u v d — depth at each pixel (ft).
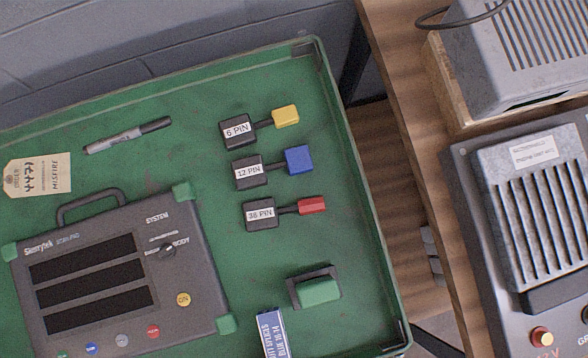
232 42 2.752
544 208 1.812
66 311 1.980
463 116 1.956
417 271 4.414
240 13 2.439
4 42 1.952
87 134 2.204
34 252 2.025
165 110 2.219
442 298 4.371
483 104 1.764
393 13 2.293
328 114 2.211
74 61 2.371
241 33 2.671
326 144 2.189
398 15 2.291
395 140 4.609
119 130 2.205
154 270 2.014
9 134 2.109
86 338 1.966
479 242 1.928
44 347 1.958
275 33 2.794
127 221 2.047
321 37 3.031
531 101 1.779
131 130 2.157
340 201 2.148
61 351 1.945
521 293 1.827
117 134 2.158
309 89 2.230
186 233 2.039
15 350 2.041
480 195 1.952
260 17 2.545
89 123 2.212
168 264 2.018
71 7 1.900
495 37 1.665
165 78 2.095
